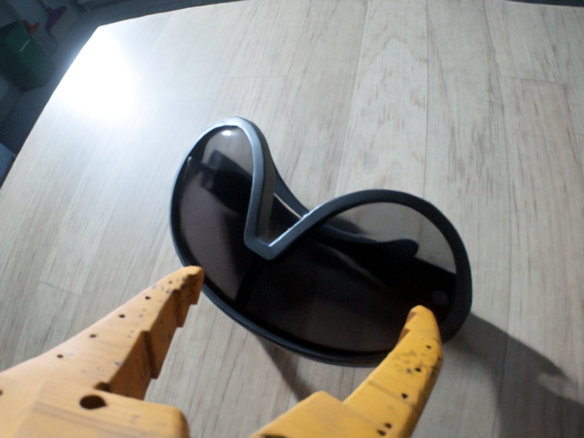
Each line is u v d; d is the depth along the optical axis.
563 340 0.123
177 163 0.215
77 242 0.209
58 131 0.265
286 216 0.172
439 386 0.131
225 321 0.166
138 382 0.079
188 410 0.151
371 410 0.066
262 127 0.210
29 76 1.991
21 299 0.202
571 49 0.183
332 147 0.193
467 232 0.155
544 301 0.133
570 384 0.115
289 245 0.132
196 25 0.278
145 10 2.124
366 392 0.071
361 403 0.067
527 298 0.136
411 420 0.064
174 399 0.154
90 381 0.062
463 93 0.188
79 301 0.190
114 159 0.231
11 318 0.198
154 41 0.284
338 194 0.180
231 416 0.146
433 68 0.200
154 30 0.293
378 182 0.177
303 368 0.148
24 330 0.191
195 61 0.255
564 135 0.161
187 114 0.231
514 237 0.148
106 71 0.284
